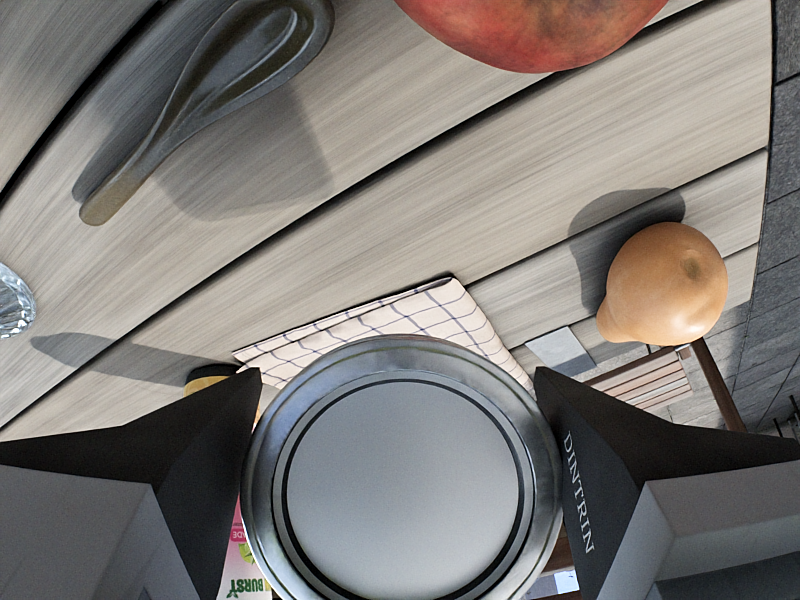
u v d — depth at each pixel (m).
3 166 0.156
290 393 0.102
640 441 0.081
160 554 0.065
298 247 0.232
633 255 0.239
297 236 0.226
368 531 0.104
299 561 0.101
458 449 0.107
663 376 0.781
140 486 0.064
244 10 0.121
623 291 0.241
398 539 0.105
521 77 0.170
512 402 0.105
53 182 0.169
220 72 0.143
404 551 0.104
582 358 0.409
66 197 0.177
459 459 0.107
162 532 0.067
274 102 0.163
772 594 0.055
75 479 0.064
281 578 0.098
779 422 5.108
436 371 0.105
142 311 0.253
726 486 0.064
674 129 0.201
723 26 0.155
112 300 0.240
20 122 0.143
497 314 0.321
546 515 0.103
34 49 0.123
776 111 0.895
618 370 0.718
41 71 0.130
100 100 0.146
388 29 0.147
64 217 0.185
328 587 0.101
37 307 0.232
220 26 0.123
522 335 0.354
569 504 0.098
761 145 0.215
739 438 0.078
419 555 0.104
